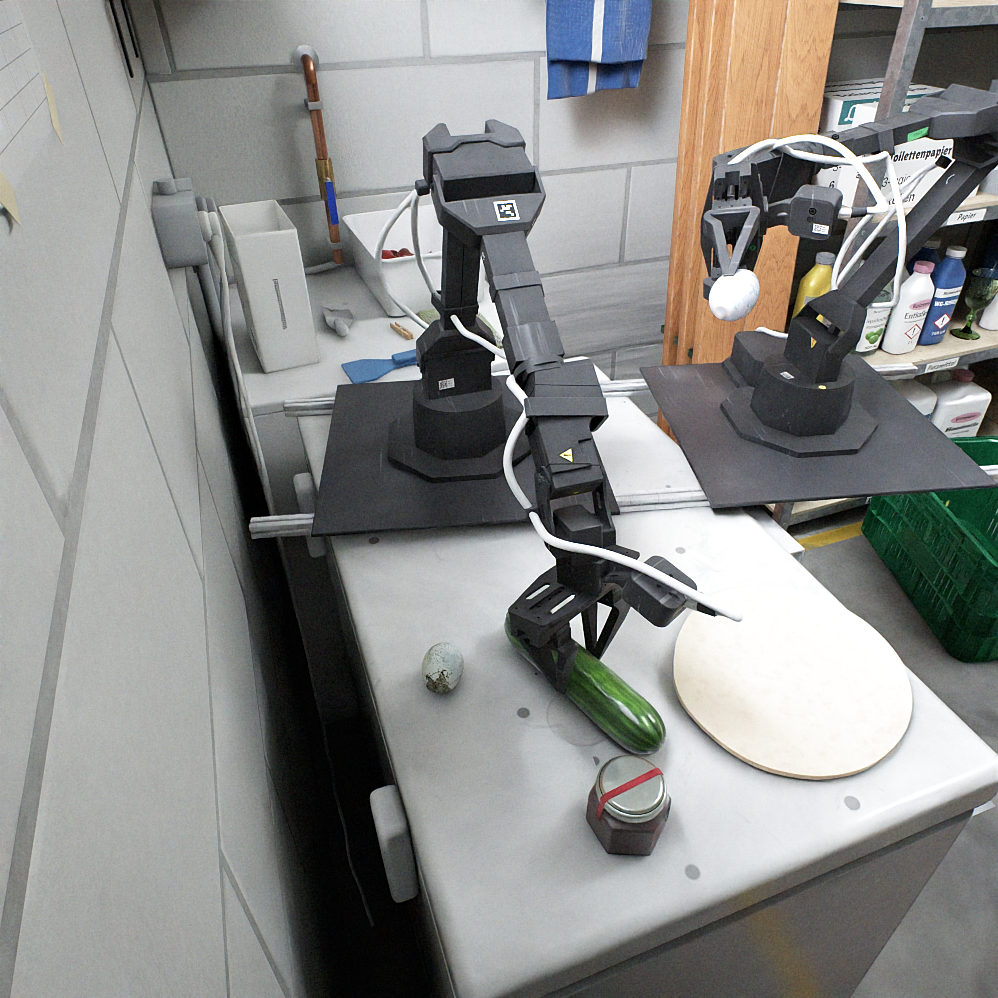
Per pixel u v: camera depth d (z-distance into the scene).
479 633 0.794
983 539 2.181
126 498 0.419
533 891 0.577
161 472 0.556
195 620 0.553
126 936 0.260
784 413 1.032
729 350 1.833
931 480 0.963
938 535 1.884
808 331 1.006
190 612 0.540
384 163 1.631
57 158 0.446
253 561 1.261
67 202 0.445
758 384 1.068
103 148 0.651
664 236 1.981
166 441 0.609
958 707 1.726
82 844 0.240
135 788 0.310
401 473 0.991
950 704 1.733
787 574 0.862
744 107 1.534
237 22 1.400
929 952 1.310
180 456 0.671
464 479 0.973
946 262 1.907
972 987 1.266
